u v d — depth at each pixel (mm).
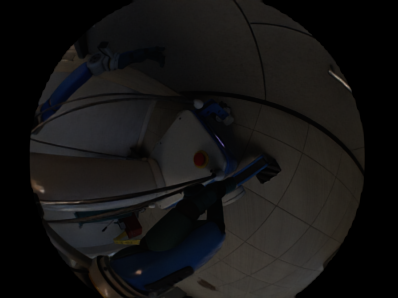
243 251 427
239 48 136
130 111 940
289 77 131
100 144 801
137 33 99
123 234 1310
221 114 449
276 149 406
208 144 252
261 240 382
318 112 138
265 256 331
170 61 281
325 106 92
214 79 344
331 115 87
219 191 89
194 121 283
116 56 120
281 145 390
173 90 647
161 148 370
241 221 478
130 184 249
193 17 63
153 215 1016
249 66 187
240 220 482
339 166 137
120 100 125
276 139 408
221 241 62
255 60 152
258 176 376
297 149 335
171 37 142
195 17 63
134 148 1191
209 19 65
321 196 212
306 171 297
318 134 247
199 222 71
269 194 410
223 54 182
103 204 167
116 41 101
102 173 194
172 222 61
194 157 263
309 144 289
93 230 848
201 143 264
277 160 401
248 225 450
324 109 103
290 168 356
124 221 1161
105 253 870
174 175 318
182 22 81
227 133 571
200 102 262
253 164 271
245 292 256
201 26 92
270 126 424
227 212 535
